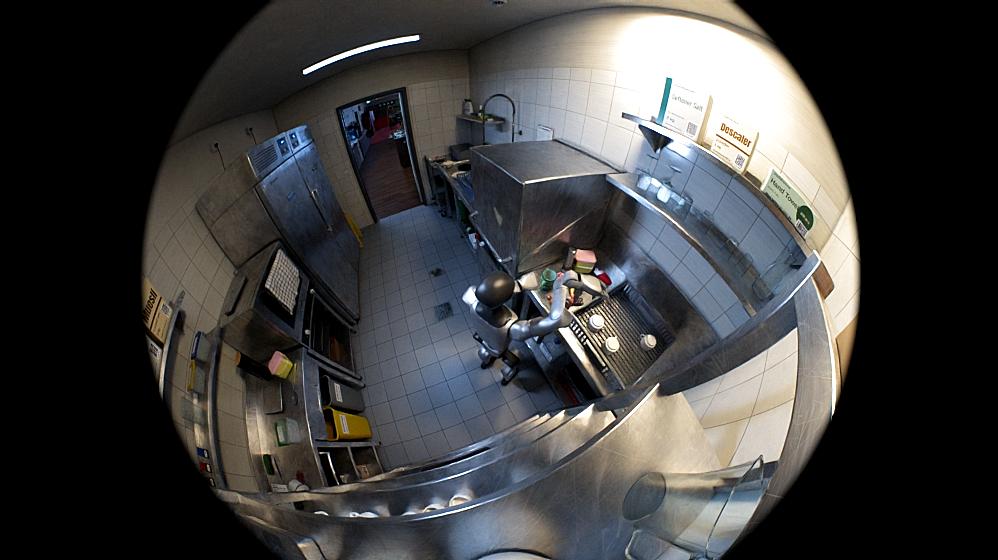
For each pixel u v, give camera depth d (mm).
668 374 264
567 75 944
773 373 165
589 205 1077
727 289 608
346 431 934
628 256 1214
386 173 4691
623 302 1131
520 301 1519
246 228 637
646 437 214
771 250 330
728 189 472
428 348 1818
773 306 82
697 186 625
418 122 2307
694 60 253
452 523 141
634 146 858
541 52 972
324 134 1677
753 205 372
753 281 426
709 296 724
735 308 569
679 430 205
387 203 3557
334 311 1546
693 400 522
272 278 695
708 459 140
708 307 738
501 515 155
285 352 825
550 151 1116
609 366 806
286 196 890
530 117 1522
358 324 1927
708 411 367
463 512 156
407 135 2483
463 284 2311
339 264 1727
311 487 335
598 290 711
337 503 225
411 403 1470
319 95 1234
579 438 455
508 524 144
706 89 312
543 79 1139
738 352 126
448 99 2227
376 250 2683
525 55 1114
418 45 1213
